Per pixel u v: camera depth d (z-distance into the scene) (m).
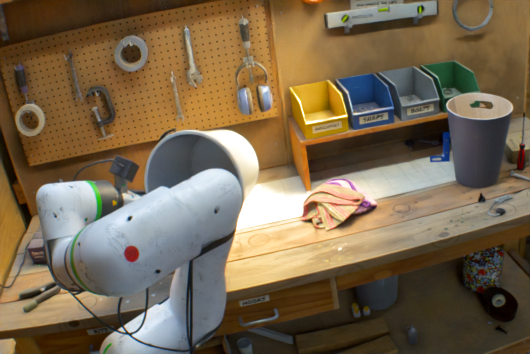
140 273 0.680
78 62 1.626
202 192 0.790
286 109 1.985
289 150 2.054
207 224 0.782
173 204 0.743
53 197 0.977
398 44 2.032
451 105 1.847
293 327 2.150
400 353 1.990
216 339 1.783
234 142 1.365
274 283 1.442
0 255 1.502
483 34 2.139
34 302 1.299
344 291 2.353
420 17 1.970
